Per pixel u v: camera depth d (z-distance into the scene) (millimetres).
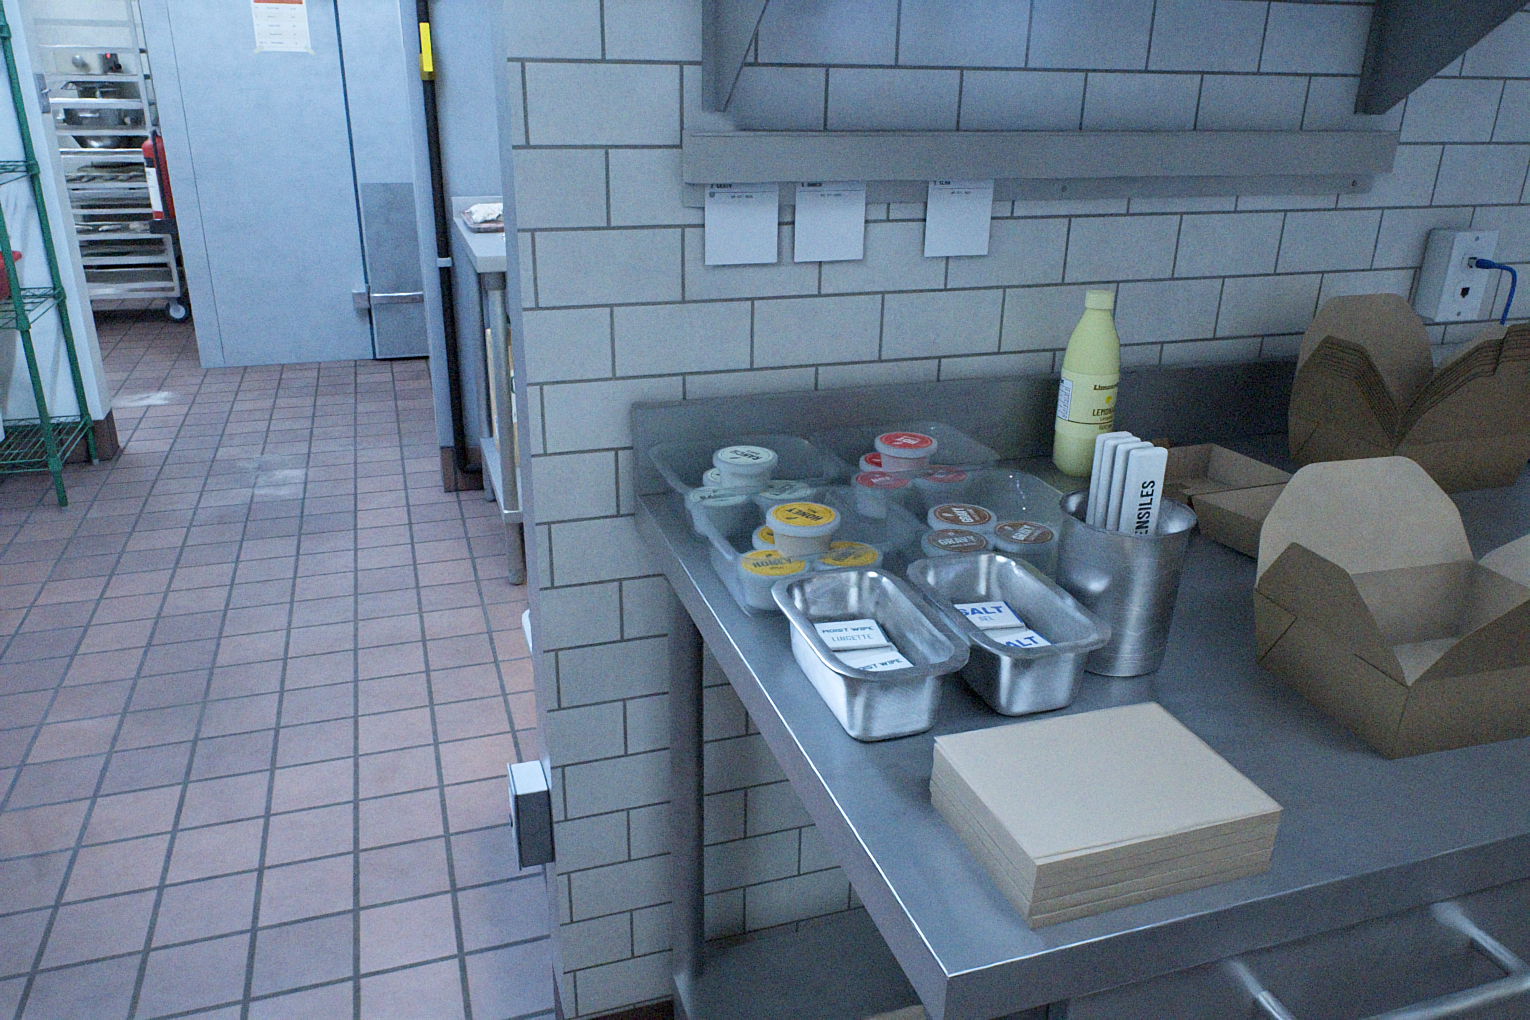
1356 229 1458
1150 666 893
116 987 1752
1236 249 1410
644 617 1329
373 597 3033
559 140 1111
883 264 1266
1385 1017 680
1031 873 619
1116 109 1290
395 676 2648
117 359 5341
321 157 5060
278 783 2251
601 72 1101
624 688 1355
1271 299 1454
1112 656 883
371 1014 1711
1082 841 631
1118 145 1273
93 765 2297
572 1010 1505
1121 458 862
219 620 2895
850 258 1246
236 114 4896
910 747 794
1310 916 676
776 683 873
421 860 2042
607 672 1339
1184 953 651
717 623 973
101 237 5826
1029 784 680
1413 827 719
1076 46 1247
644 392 1231
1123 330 1399
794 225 1218
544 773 1436
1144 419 1425
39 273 3751
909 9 1174
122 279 6033
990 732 732
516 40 1067
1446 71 1415
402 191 5137
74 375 3849
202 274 5076
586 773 1380
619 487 1261
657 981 1534
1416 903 706
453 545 3367
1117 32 1257
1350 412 1274
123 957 1811
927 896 652
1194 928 645
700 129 1150
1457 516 949
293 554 3286
